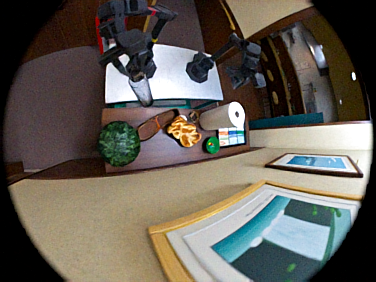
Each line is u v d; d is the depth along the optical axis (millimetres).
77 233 114
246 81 418
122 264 87
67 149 953
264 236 116
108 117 554
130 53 164
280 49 2192
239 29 1116
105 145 339
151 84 704
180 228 170
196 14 1843
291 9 383
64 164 687
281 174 360
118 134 357
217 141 842
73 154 994
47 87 732
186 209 249
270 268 59
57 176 378
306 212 121
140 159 638
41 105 710
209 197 299
